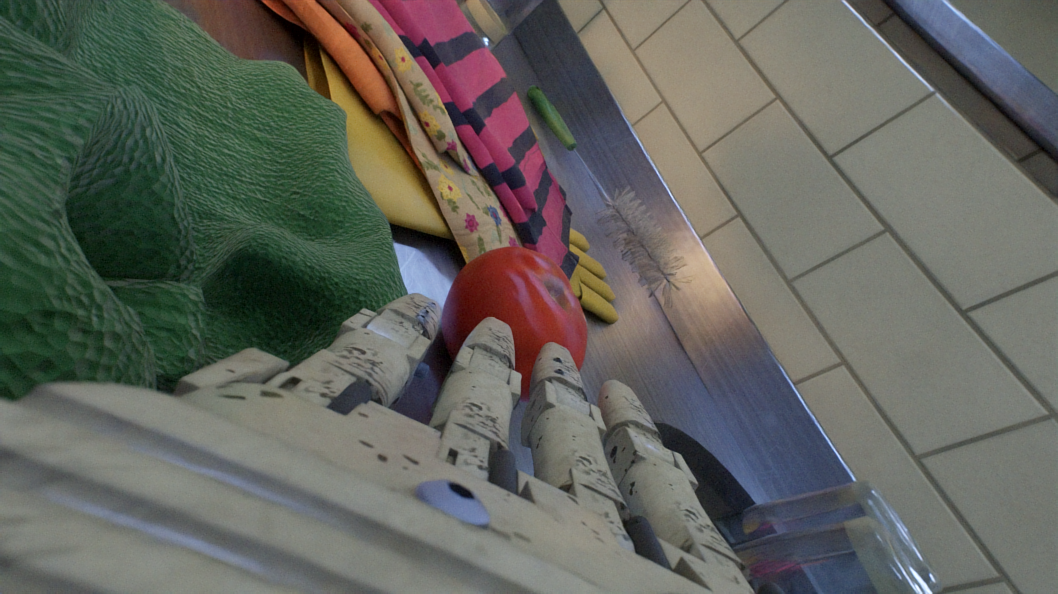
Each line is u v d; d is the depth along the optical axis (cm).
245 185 16.7
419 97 24.2
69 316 5.8
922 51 52.9
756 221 58.6
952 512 46.3
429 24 30.8
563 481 7.2
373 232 17.4
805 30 59.2
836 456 49.4
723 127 62.5
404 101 23.8
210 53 18.8
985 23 275.4
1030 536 43.8
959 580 45.6
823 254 54.4
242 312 14.2
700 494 35.5
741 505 39.0
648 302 57.3
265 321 14.5
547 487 6.1
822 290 54.0
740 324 55.7
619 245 61.3
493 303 17.6
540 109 62.2
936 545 46.6
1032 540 43.7
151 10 17.9
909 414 48.7
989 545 44.9
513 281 18.1
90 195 9.3
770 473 52.1
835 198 54.7
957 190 49.5
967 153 49.6
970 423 46.5
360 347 7.7
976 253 48.0
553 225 37.8
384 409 5.8
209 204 15.4
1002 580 44.3
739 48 63.0
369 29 23.8
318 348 14.1
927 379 48.4
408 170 24.2
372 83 23.2
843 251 53.5
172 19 18.4
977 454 46.0
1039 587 43.2
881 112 53.8
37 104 7.2
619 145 67.7
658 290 61.5
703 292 58.4
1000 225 47.5
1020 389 45.2
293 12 24.2
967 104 50.2
